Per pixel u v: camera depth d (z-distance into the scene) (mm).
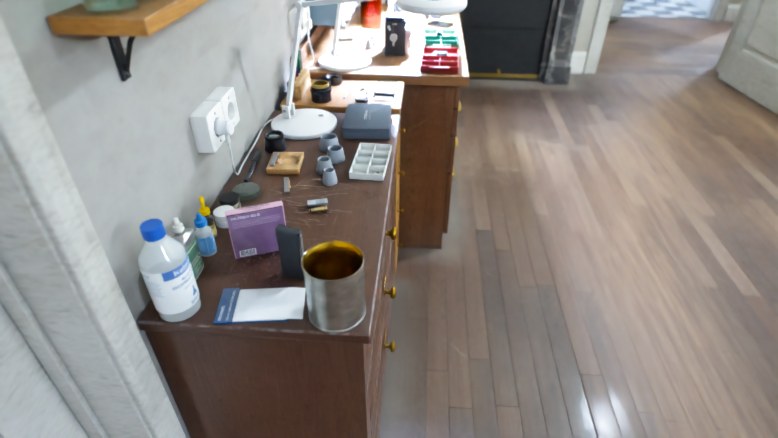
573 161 2800
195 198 1034
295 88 1555
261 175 1213
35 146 579
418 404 1546
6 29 551
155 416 883
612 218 2353
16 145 557
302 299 869
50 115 622
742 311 1867
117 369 788
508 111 3360
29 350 744
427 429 1478
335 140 1304
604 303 1900
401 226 2111
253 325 821
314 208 1078
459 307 1883
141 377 830
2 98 531
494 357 1693
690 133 3090
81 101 677
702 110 3376
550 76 3738
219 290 888
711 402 1553
